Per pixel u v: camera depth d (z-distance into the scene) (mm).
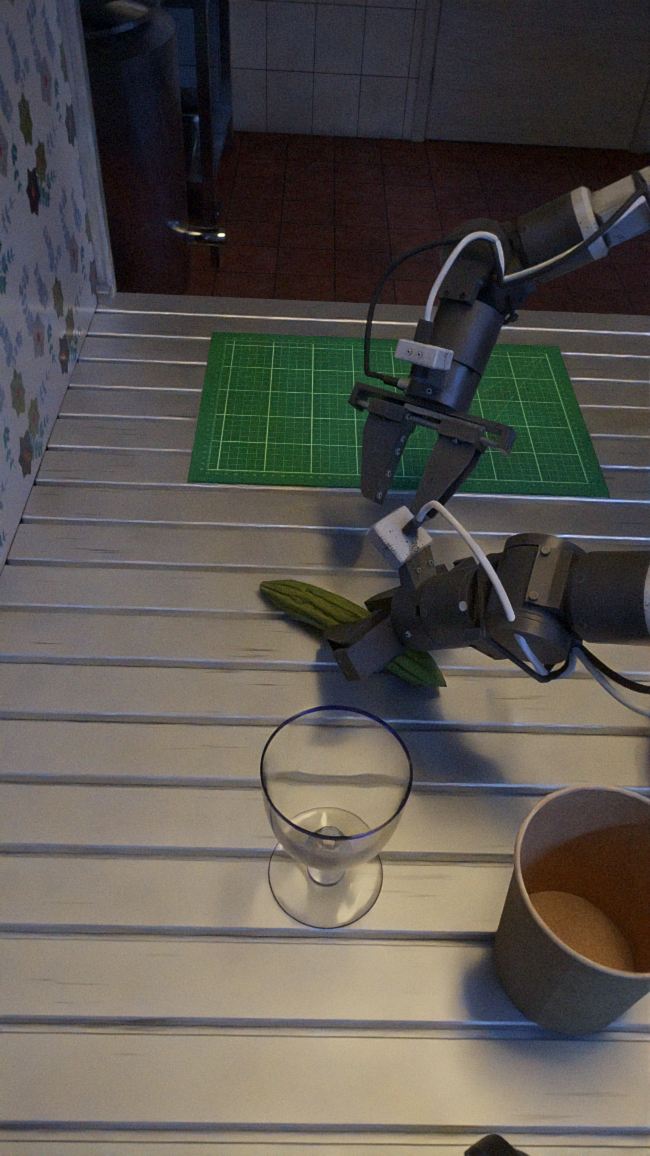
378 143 3873
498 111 3833
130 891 619
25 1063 540
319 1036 560
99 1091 532
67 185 1010
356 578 843
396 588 767
